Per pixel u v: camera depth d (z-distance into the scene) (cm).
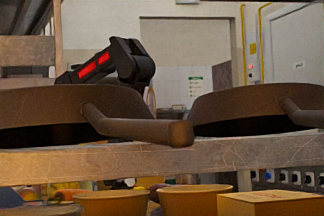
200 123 88.0
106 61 163.8
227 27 899.6
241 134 106.6
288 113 80.5
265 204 118.2
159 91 864.3
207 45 889.0
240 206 123.9
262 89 85.7
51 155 56.0
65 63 577.5
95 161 57.1
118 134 62.9
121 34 594.6
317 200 121.1
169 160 59.2
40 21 320.0
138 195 140.6
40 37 255.5
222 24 897.6
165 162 59.0
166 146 59.1
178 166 59.4
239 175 633.2
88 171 56.9
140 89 160.4
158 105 862.7
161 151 59.0
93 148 57.1
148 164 58.5
